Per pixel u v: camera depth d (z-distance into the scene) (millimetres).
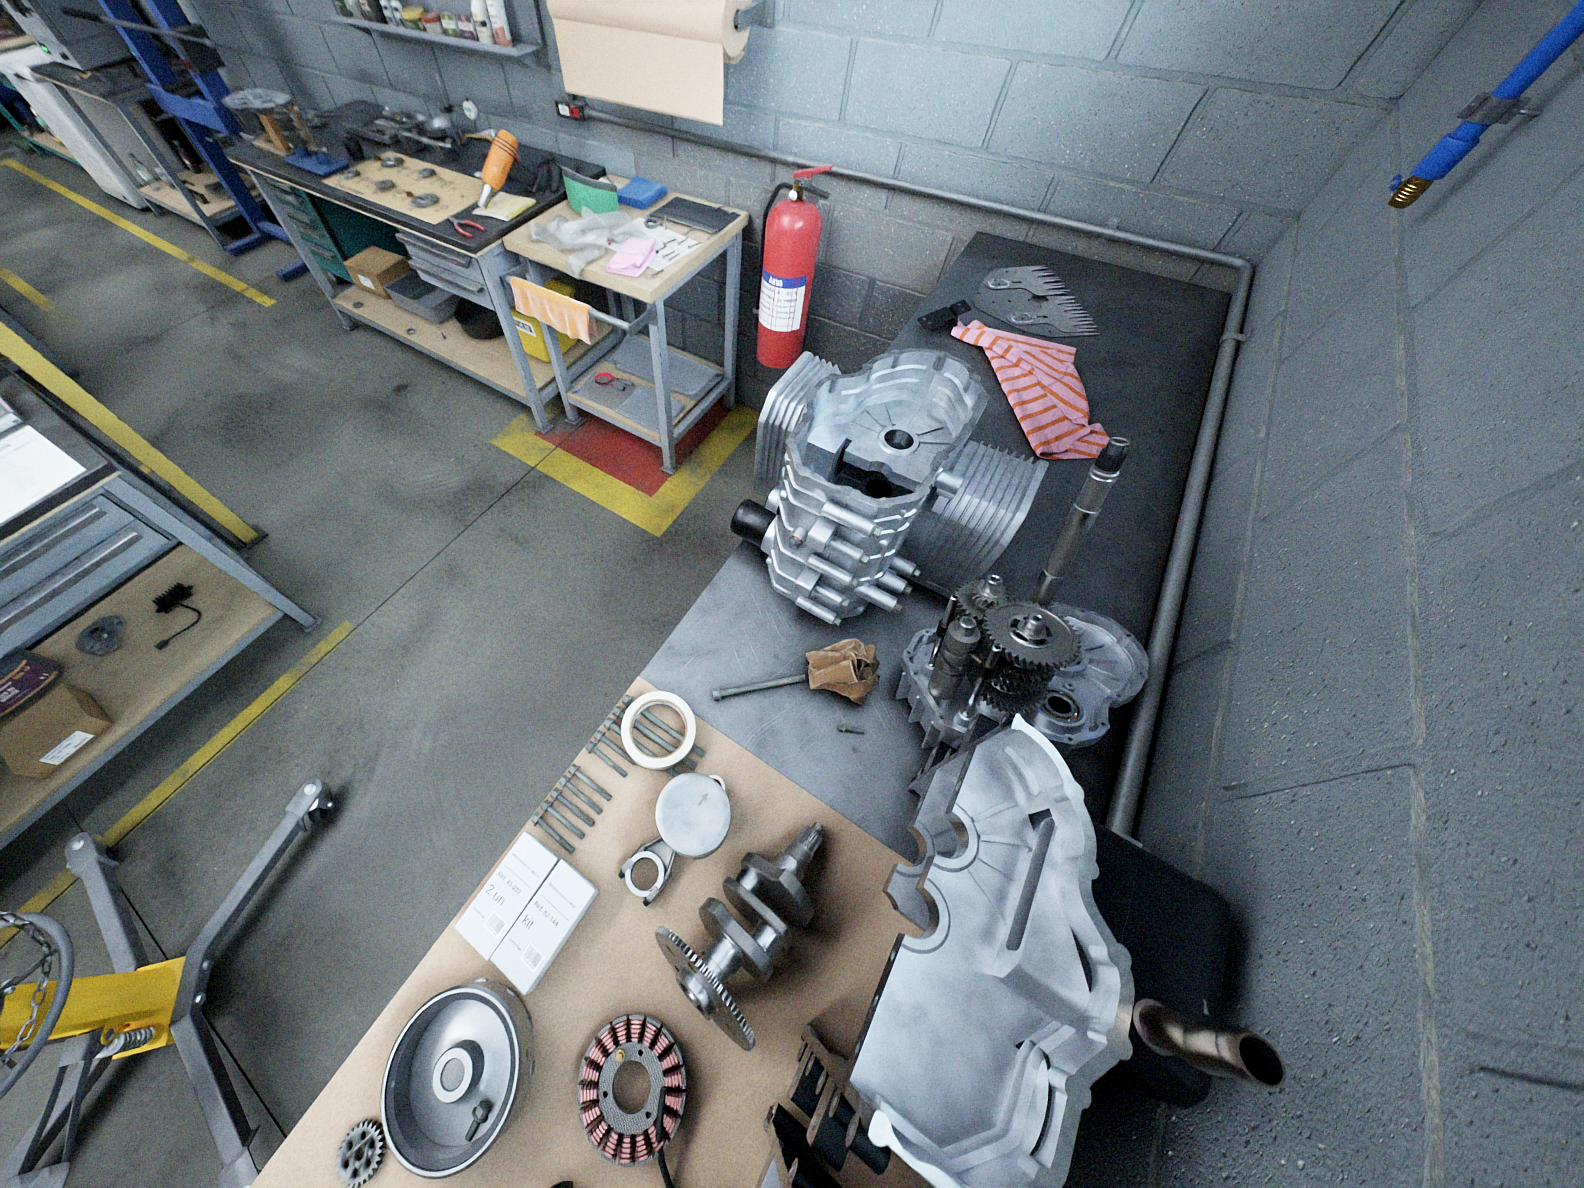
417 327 2760
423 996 618
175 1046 1356
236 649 1807
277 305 3273
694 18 1415
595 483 2363
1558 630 348
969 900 466
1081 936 410
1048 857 447
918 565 848
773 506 790
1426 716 400
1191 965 404
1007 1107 382
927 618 861
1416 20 943
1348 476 605
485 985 588
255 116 2221
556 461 2447
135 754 1773
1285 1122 348
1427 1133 287
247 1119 1277
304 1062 1330
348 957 1445
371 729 1790
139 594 1903
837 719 777
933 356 773
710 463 2404
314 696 1862
